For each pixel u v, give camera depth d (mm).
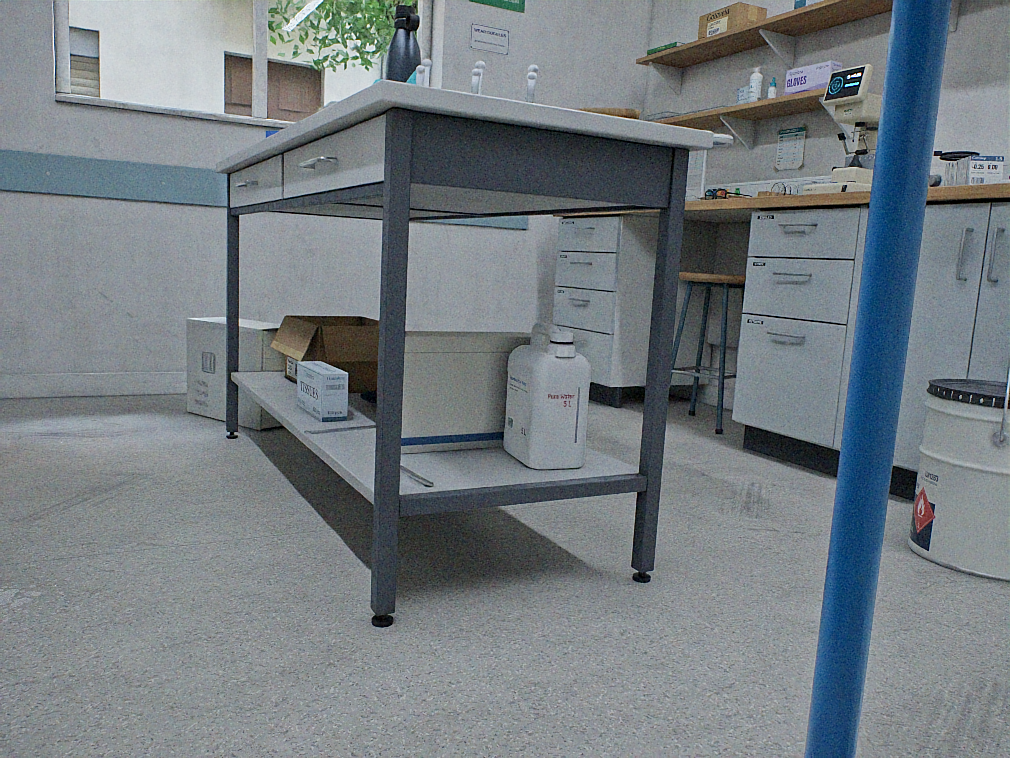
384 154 1324
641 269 3645
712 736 1131
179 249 3402
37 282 3182
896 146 381
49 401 3173
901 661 1384
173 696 1158
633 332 3678
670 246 1566
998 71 2699
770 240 2781
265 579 1583
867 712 1215
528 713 1163
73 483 2133
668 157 1540
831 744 424
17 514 1875
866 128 2746
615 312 3616
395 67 1791
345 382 1995
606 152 1475
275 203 2041
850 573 411
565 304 3942
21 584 1501
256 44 3547
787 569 1789
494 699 1195
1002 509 1772
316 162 1571
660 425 1624
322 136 1654
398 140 1286
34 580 1521
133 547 1711
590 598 1576
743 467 2707
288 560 1686
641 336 3703
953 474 1834
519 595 1572
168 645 1303
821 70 3146
